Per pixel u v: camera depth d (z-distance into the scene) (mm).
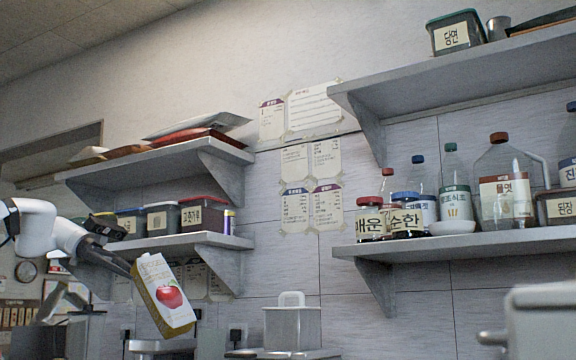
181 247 1671
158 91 2146
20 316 5925
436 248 1173
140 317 1957
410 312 1425
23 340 3013
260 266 1715
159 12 2182
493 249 1187
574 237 1033
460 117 1455
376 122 1549
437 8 1555
